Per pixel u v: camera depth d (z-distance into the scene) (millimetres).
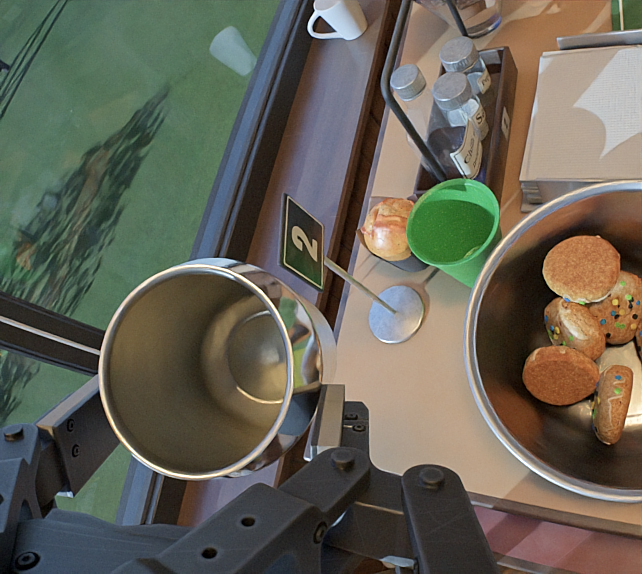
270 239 894
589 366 355
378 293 553
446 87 488
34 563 69
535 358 376
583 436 376
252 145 940
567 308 372
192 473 122
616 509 347
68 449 119
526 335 426
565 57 466
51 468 113
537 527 603
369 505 94
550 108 456
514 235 389
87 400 130
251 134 946
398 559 94
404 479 94
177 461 147
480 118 511
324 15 926
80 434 125
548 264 386
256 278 137
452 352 478
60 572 68
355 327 553
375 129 972
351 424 126
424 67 644
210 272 128
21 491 85
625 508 343
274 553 72
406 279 539
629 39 428
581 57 456
